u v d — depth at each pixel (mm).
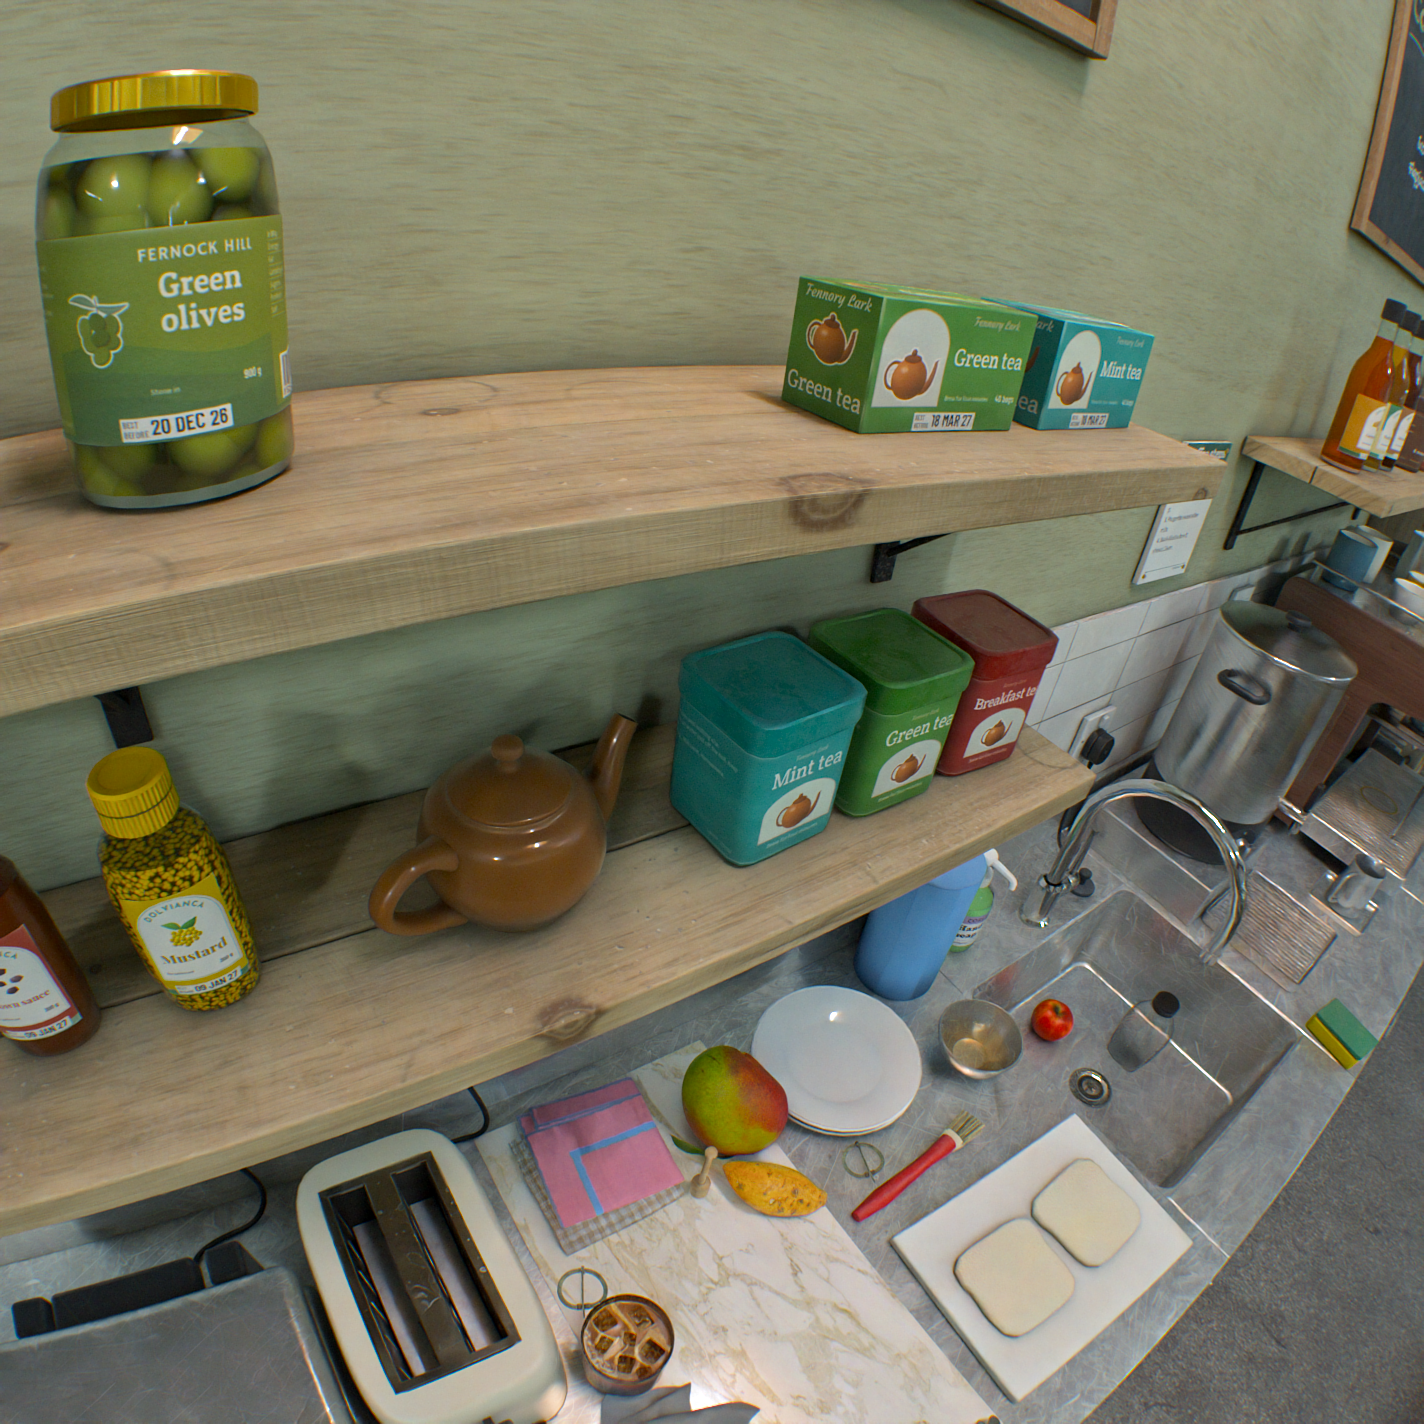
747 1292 708
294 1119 367
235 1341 492
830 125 472
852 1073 927
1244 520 1191
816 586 711
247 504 266
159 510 257
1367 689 1202
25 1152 312
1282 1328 1312
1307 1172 1652
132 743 440
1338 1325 1293
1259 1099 919
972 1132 863
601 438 360
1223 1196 802
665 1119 867
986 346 430
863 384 403
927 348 407
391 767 571
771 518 323
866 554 724
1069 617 1004
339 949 462
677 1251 739
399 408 378
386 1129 774
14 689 196
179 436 241
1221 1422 1152
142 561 224
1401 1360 1182
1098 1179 804
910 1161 847
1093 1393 617
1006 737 676
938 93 495
